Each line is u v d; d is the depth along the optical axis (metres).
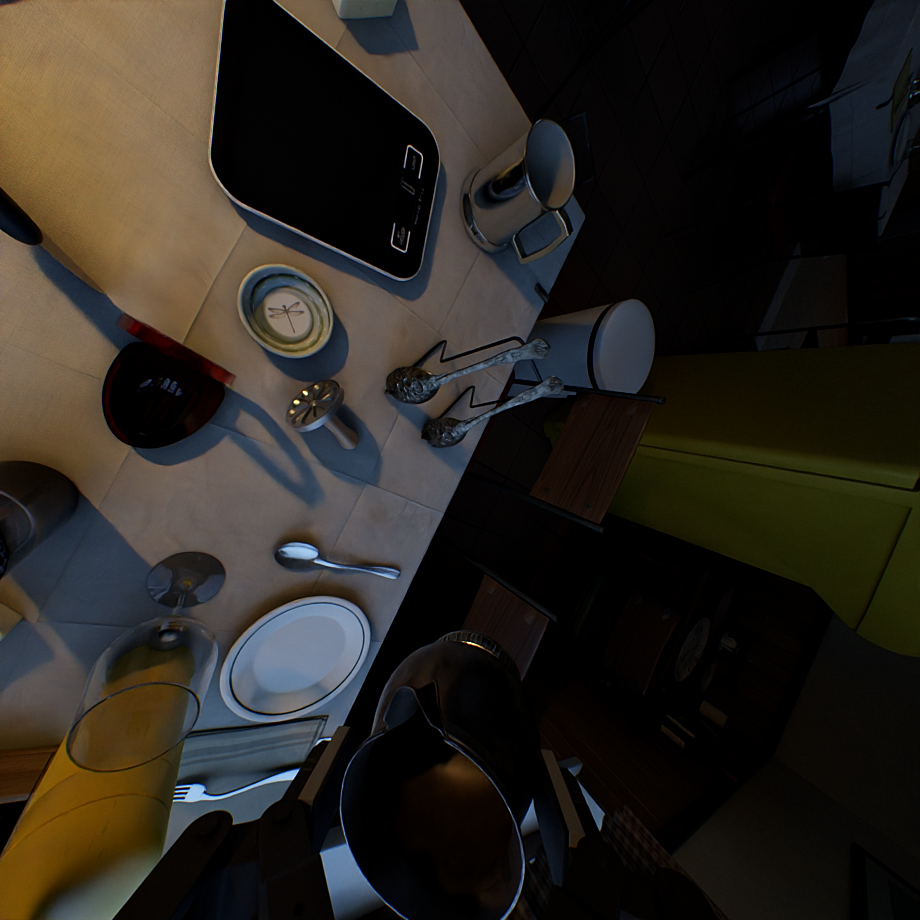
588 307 1.693
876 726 1.774
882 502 0.823
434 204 0.426
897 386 0.970
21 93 0.244
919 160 1.607
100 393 0.302
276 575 0.424
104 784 0.236
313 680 0.481
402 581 0.535
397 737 0.169
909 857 1.534
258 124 0.305
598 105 1.439
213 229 0.318
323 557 0.453
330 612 0.467
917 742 1.671
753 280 2.668
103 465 0.314
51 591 0.314
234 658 0.404
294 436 0.398
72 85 0.256
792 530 1.029
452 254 0.455
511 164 0.368
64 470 0.300
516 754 0.123
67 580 0.318
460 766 0.168
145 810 0.236
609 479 0.739
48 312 0.275
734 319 2.643
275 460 0.393
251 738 0.454
